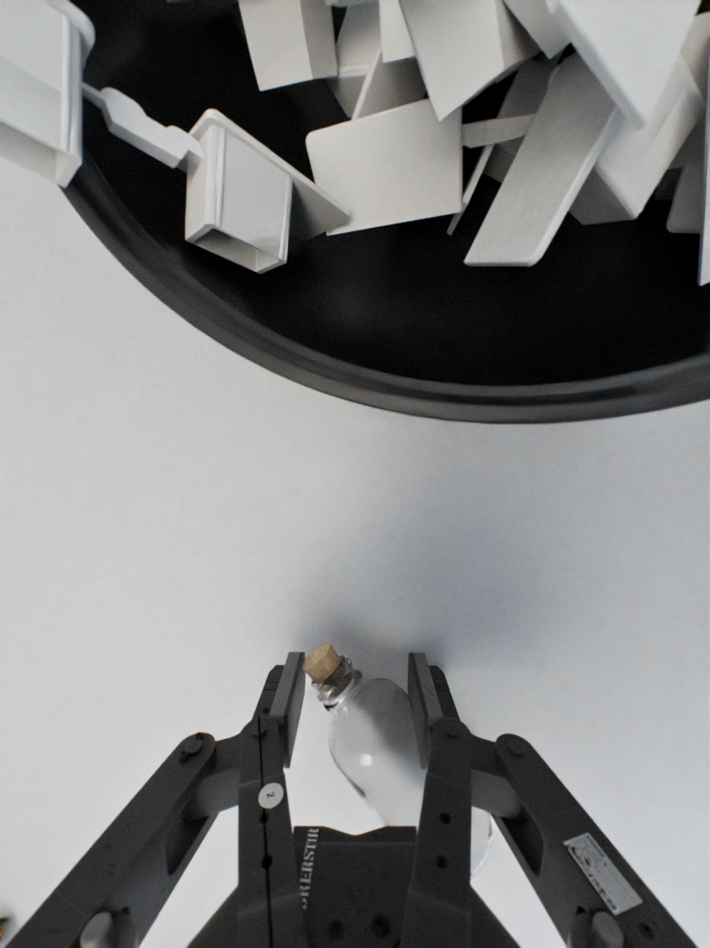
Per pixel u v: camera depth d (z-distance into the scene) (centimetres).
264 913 6.4
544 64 10.6
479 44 6.6
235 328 7.6
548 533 14.4
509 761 10.2
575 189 7.0
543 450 14.0
